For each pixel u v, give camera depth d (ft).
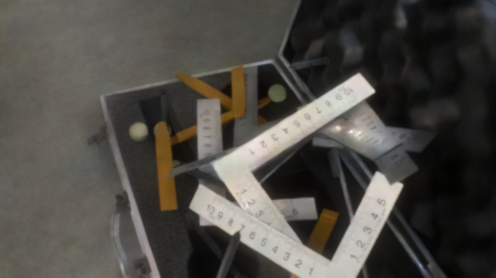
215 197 1.752
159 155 1.961
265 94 2.329
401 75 1.794
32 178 2.160
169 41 2.901
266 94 2.324
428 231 1.683
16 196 2.085
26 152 2.272
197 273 1.777
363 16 1.953
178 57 2.788
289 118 1.826
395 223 2.002
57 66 2.744
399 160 1.477
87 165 2.219
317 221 1.940
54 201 2.071
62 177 2.167
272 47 2.856
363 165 1.913
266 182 1.892
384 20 1.846
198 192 1.782
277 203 1.807
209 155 1.941
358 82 1.867
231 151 1.859
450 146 1.603
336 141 1.619
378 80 1.907
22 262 1.852
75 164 2.222
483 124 1.493
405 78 1.752
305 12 2.319
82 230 1.970
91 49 2.855
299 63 2.120
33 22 3.091
